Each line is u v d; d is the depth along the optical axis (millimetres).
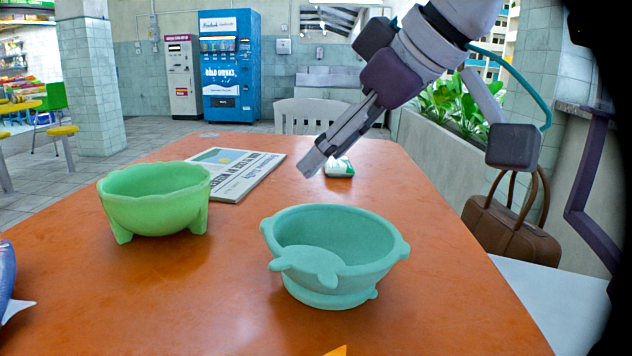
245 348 233
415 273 321
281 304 278
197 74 5549
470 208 764
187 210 349
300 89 5145
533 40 1215
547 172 1229
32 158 3444
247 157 695
